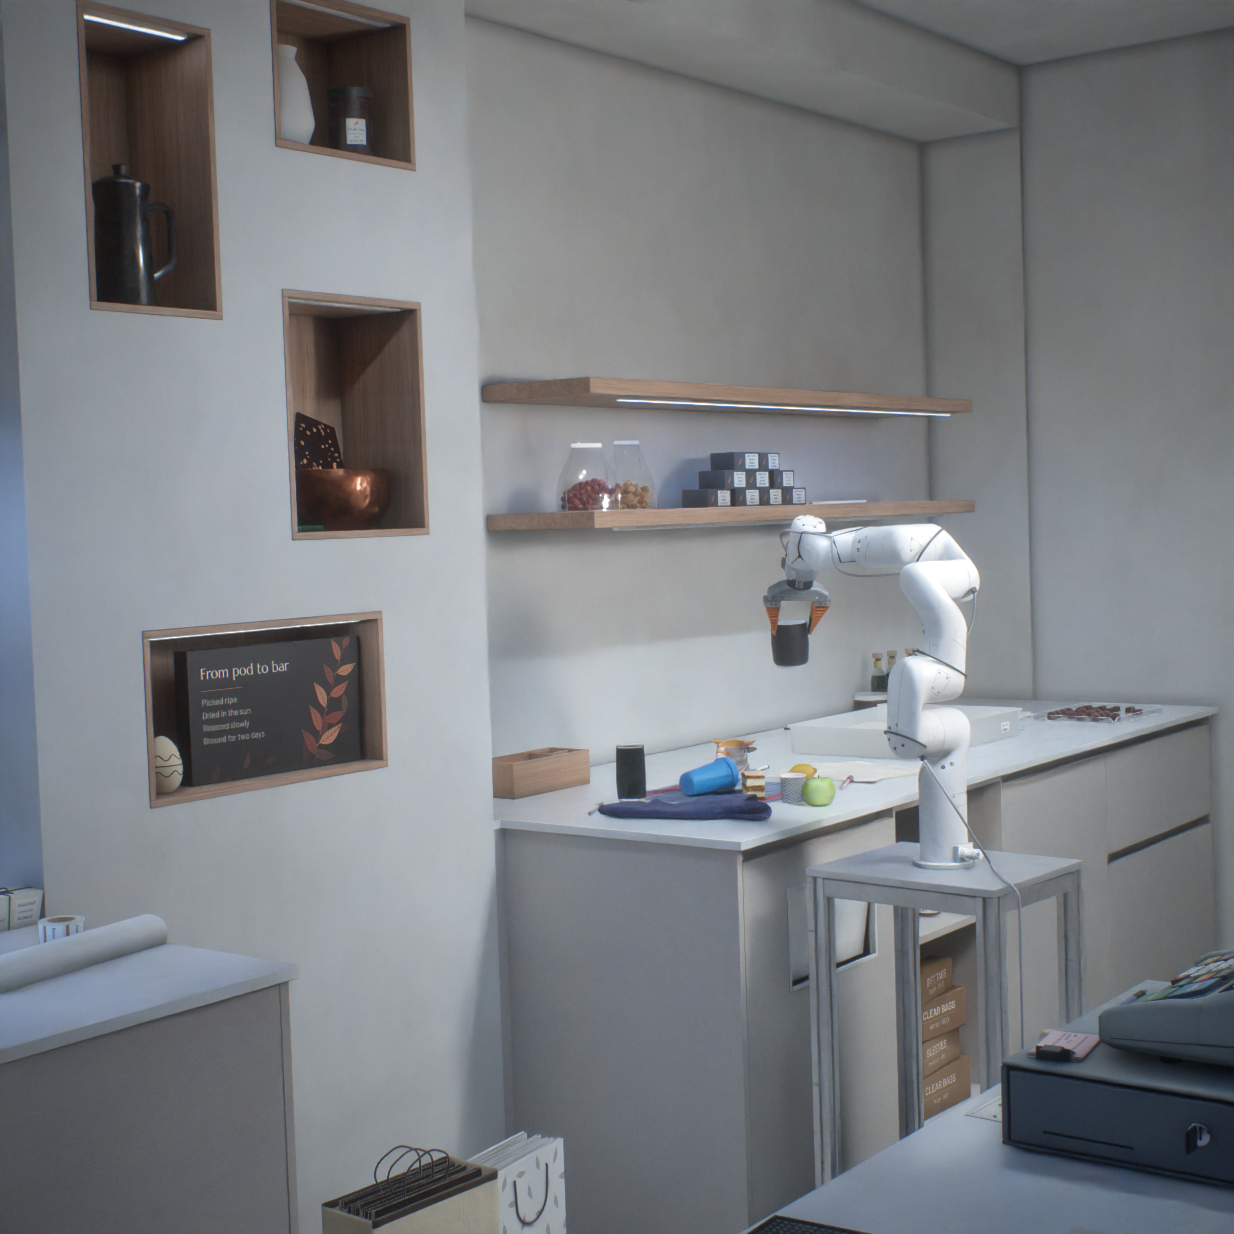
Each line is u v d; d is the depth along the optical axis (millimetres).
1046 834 4984
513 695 4767
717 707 5487
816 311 5914
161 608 3435
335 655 3845
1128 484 6097
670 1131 3968
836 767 4805
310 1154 3730
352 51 4028
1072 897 3783
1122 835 5384
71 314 3278
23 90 3200
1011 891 3592
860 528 4077
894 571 6312
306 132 3788
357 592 3828
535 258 4830
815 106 5798
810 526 4122
